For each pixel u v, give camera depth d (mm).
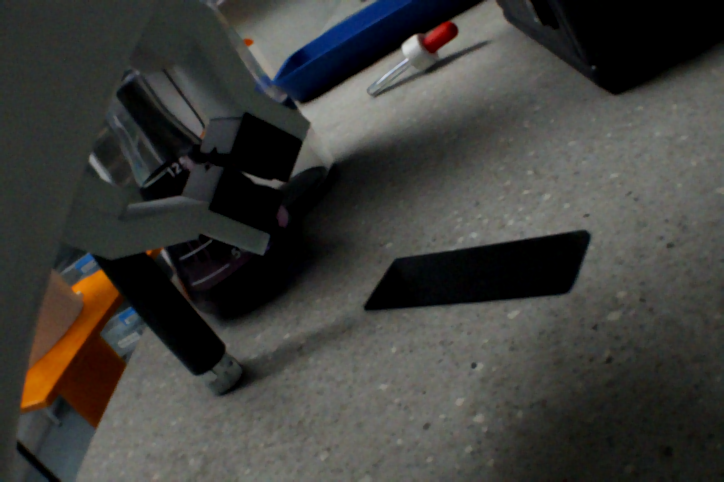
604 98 233
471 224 212
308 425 169
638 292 137
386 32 564
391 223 249
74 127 91
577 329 140
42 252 91
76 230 101
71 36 87
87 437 2505
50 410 2792
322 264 255
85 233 102
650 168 175
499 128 268
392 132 351
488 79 335
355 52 572
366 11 735
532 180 212
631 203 167
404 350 174
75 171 93
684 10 209
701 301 122
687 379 108
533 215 193
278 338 222
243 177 124
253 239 127
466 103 321
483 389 142
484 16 485
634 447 104
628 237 156
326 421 166
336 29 744
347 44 565
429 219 233
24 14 81
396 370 168
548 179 206
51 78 87
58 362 642
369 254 237
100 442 234
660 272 138
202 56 114
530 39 357
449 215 226
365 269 229
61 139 90
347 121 435
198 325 202
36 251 90
